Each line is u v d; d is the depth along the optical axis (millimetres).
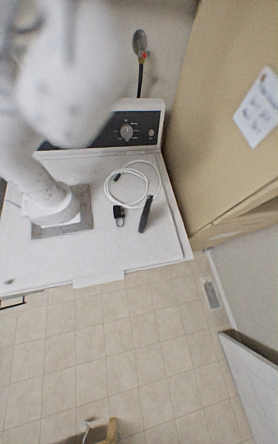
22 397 941
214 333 1183
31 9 372
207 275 1362
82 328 1114
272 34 240
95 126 152
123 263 436
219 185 414
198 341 1151
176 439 933
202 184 496
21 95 123
